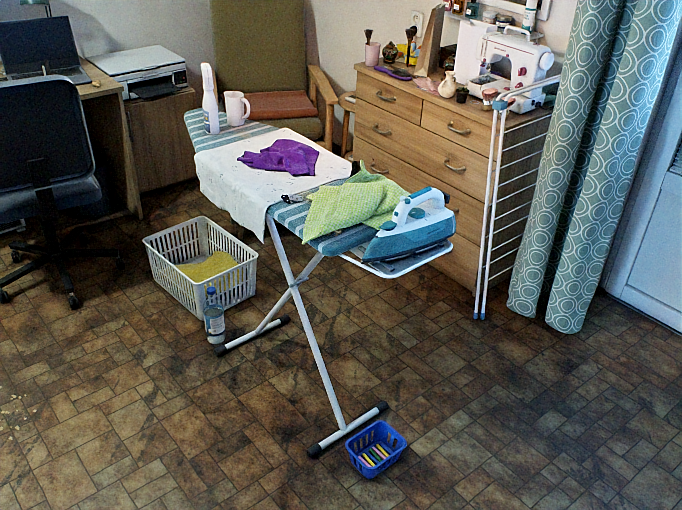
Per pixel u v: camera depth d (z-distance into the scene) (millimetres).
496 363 2584
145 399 2372
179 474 2111
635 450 2250
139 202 3338
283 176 1940
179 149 3545
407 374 2517
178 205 3529
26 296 2843
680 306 2758
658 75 2095
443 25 3091
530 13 2621
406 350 2630
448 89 2627
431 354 2615
